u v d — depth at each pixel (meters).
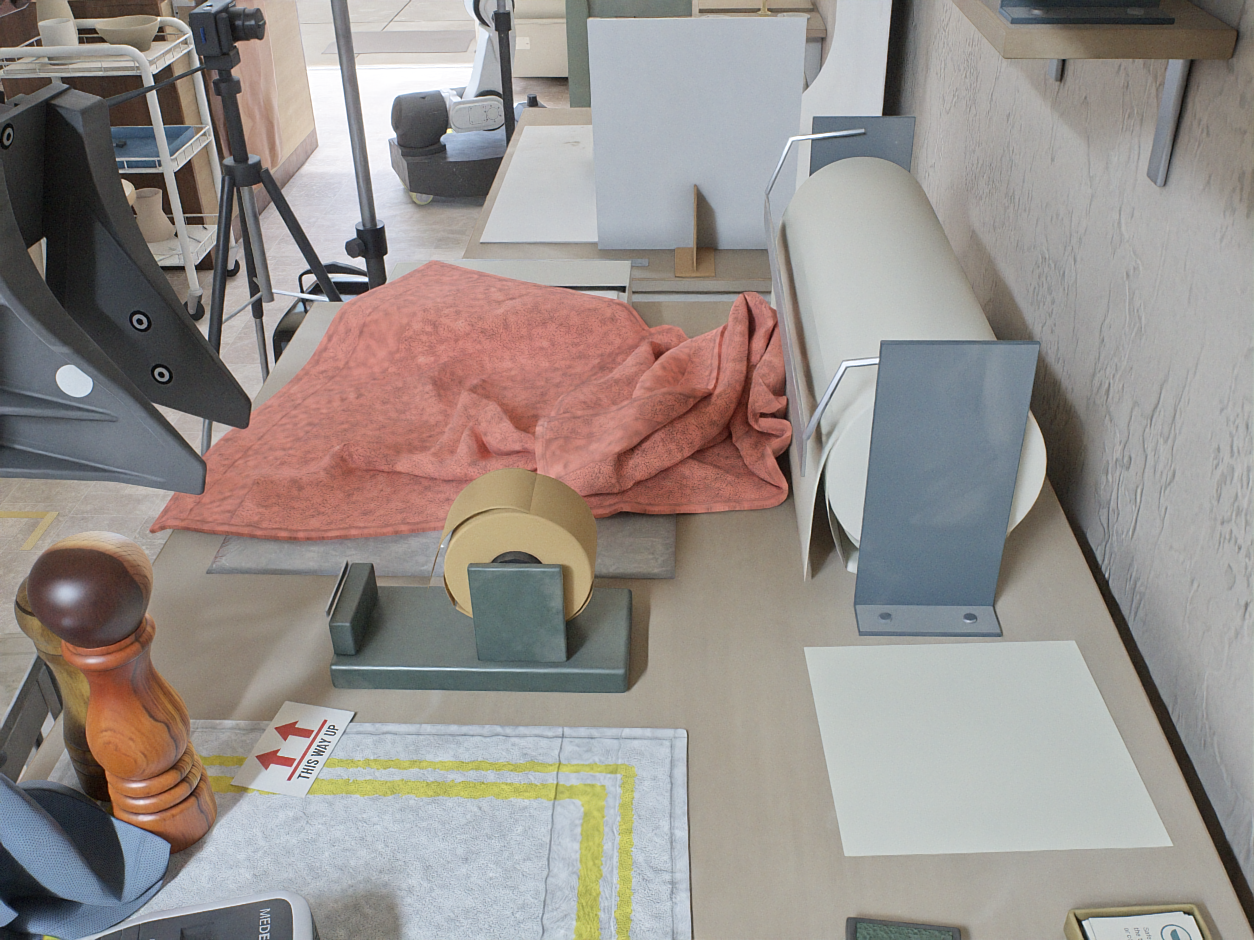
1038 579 0.892
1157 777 0.726
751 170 1.769
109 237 0.403
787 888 0.664
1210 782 0.749
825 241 1.041
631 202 1.811
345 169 4.516
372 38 6.336
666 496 0.984
